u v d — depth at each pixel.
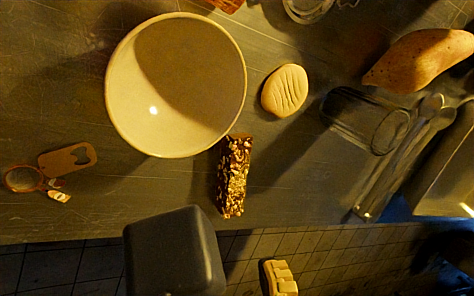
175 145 0.315
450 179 0.809
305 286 2.569
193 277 0.082
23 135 0.288
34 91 0.276
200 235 0.087
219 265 0.096
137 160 0.354
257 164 0.451
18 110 0.277
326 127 0.485
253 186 0.469
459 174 0.820
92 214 0.360
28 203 0.319
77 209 0.348
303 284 2.535
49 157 0.304
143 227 0.090
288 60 0.389
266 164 0.460
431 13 0.475
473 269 3.601
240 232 1.835
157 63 0.307
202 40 0.293
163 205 0.403
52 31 0.262
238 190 0.411
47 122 0.292
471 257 3.609
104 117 0.314
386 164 0.625
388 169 0.600
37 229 0.337
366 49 0.446
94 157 0.327
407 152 0.642
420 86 0.431
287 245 2.149
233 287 2.069
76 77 0.286
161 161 0.370
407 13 0.451
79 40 0.273
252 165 0.447
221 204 0.425
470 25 0.534
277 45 0.371
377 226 2.684
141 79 0.303
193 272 0.082
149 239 0.088
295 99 0.407
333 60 0.426
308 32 0.384
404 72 0.420
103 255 1.432
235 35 0.340
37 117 0.286
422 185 0.685
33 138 0.293
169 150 0.307
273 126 0.430
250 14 0.337
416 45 0.412
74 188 0.335
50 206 0.332
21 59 0.261
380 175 0.611
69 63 0.278
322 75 0.429
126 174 0.356
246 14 0.335
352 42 0.427
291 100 0.407
